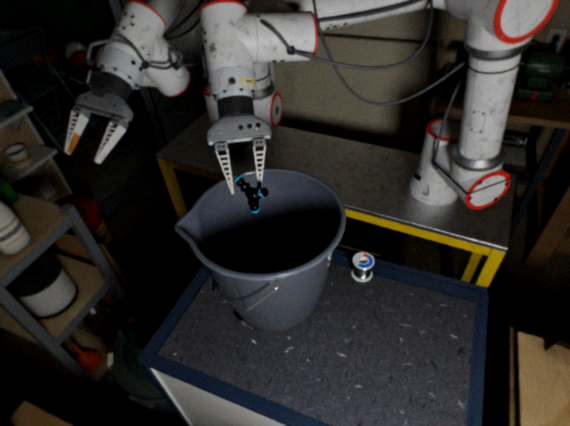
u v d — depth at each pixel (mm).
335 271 987
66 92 3773
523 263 2084
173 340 877
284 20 632
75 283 1564
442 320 870
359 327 871
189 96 2561
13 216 1183
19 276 1417
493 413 1255
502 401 1233
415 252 2200
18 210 1372
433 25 1356
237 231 922
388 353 823
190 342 870
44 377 1805
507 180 937
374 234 2159
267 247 987
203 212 807
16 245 1206
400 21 1387
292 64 1661
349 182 1242
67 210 1324
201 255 688
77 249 1762
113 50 693
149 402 1358
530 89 1749
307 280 715
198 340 873
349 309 905
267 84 1220
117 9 2397
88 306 1514
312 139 1433
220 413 935
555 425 832
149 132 3332
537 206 2084
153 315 1307
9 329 1443
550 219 1837
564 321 1841
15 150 1868
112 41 659
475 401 745
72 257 1797
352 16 723
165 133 2910
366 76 1571
